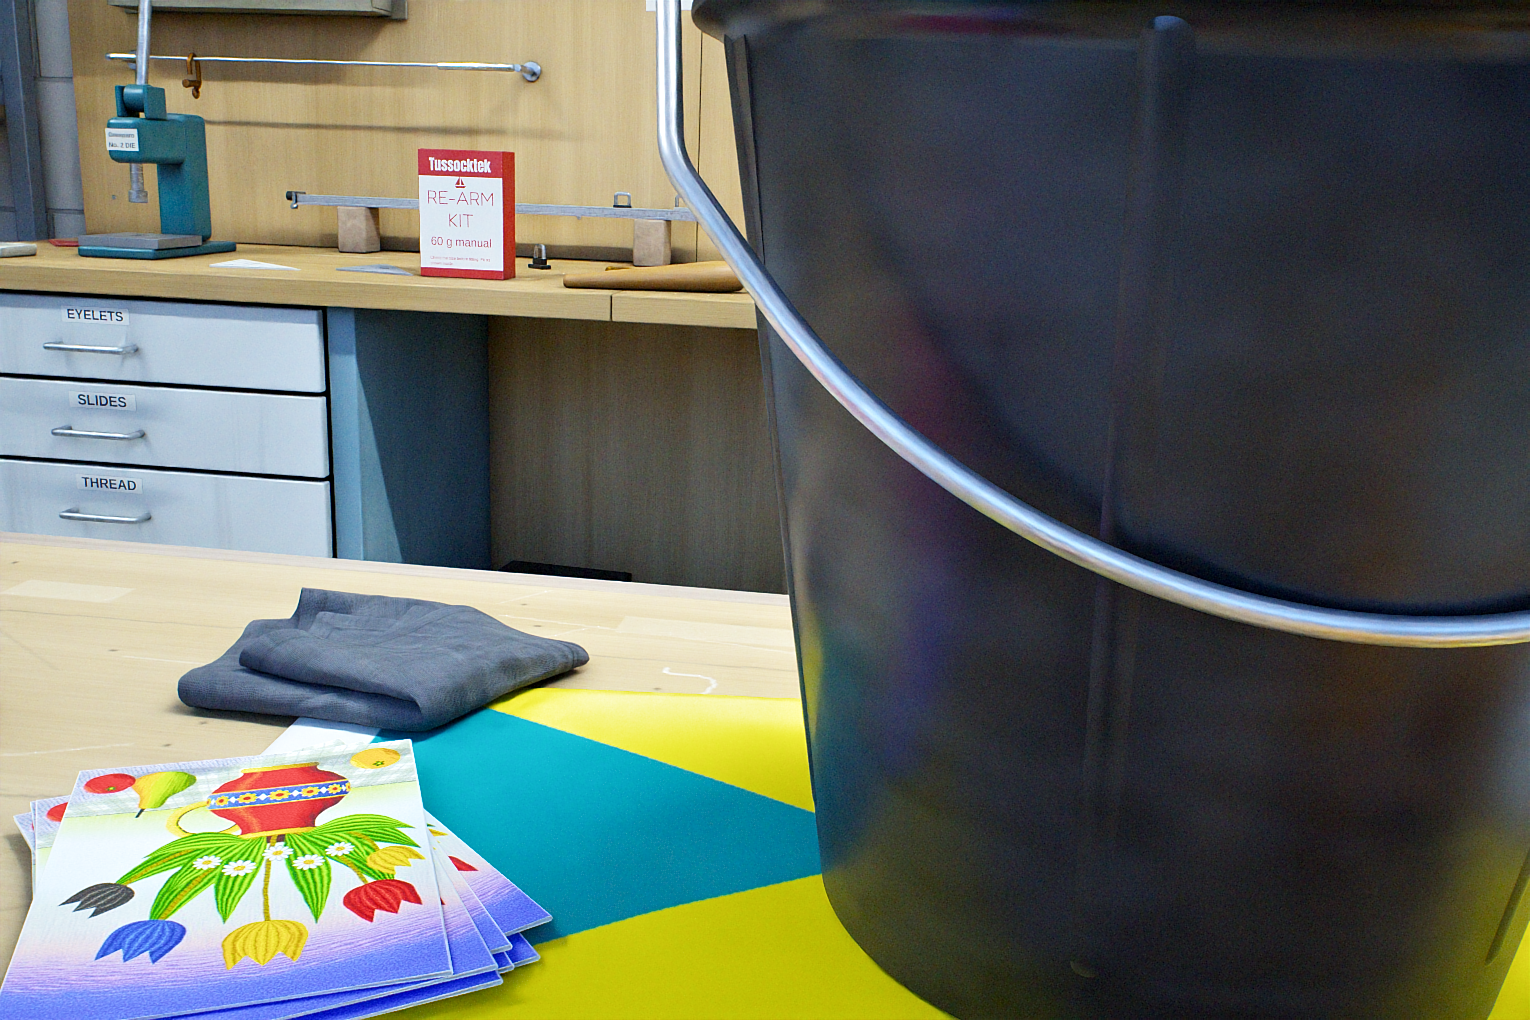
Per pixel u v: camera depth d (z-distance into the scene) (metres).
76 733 0.542
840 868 0.411
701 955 0.405
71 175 2.433
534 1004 0.378
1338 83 0.255
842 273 0.330
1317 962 0.333
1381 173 0.260
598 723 0.568
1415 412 0.277
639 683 0.616
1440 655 0.301
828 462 0.357
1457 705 0.308
